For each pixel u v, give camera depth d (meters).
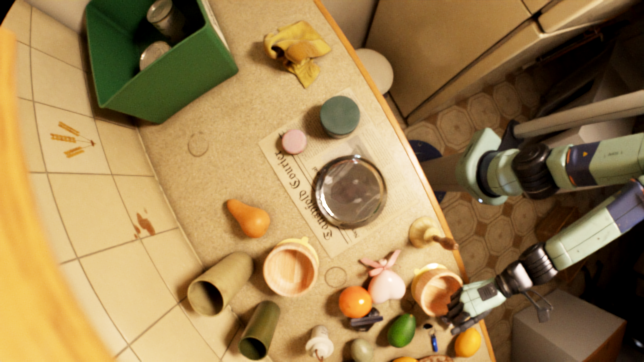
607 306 1.292
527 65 1.351
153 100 0.386
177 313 0.373
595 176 0.330
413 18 0.764
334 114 0.469
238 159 0.518
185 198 0.516
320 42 0.494
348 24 1.023
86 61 0.322
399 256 0.574
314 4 0.488
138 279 0.322
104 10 0.297
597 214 0.283
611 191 1.688
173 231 0.486
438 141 1.470
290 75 0.507
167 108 0.445
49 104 0.215
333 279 0.566
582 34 0.814
